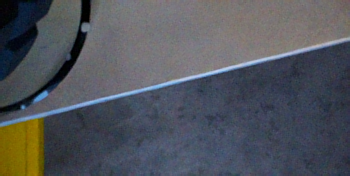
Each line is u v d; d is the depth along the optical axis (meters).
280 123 1.261
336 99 1.244
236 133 1.271
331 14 0.314
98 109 1.272
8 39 0.097
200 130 1.273
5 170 1.072
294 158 1.278
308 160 1.278
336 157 1.273
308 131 1.263
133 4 0.317
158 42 0.321
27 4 0.097
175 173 1.298
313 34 0.317
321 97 1.244
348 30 0.315
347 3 0.312
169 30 0.320
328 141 1.266
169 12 0.317
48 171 1.311
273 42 0.319
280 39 0.318
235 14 0.316
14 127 1.052
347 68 1.227
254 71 1.238
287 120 1.259
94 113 1.275
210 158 1.287
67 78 0.328
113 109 1.271
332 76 1.233
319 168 1.281
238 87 1.247
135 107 1.268
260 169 1.287
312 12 0.314
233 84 1.246
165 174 1.300
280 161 1.281
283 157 1.279
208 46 0.321
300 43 0.318
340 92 1.240
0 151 1.064
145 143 1.285
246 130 1.268
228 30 0.318
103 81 0.328
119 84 0.328
